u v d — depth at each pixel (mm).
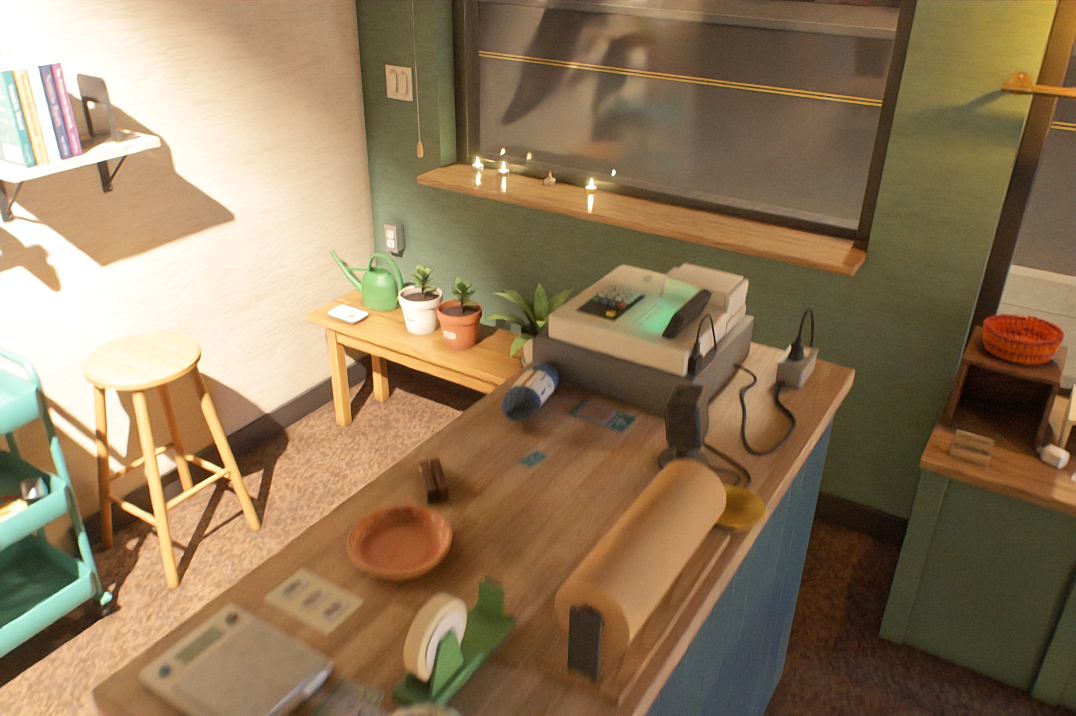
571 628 1116
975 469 2129
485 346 2985
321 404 3482
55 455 2225
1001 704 2255
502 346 2986
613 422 1697
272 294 3123
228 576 2634
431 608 1080
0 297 2307
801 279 2624
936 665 2366
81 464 2644
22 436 2460
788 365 1809
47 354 2460
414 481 1524
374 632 1217
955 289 2400
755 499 1458
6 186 2246
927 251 2399
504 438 1645
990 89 2168
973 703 2257
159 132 2576
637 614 1104
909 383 2573
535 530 1413
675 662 1216
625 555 1144
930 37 2193
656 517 1214
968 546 2218
